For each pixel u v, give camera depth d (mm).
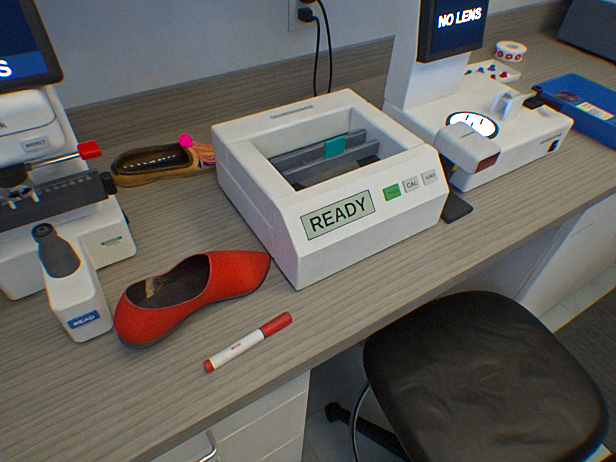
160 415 505
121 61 808
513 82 1176
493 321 916
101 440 482
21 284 592
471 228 752
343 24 1027
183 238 711
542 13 1398
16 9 374
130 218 741
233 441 673
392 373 826
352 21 1035
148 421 499
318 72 1055
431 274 674
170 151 860
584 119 973
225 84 937
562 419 773
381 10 1061
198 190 801
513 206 799
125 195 784
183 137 804
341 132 805
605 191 844
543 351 871
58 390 522
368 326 606
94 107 816
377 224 633
